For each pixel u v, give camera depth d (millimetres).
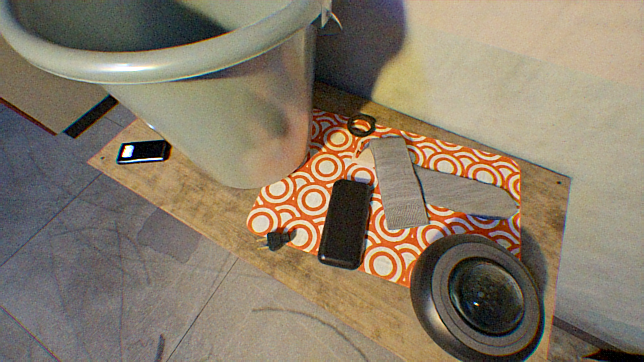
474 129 441
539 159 425
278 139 307
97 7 270
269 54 202
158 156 434
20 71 1119
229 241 378
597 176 398
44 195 1258
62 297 1044
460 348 258
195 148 281
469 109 414
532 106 361
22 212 1218
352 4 372
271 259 366
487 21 307
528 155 429
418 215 381
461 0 304
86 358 948
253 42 166
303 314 1004
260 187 402
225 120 238
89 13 262
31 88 1172
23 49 163
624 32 258
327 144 452
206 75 188
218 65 164
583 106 330
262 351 950
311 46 254
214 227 388
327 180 419
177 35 357
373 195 406
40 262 1110
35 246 1142
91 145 1392
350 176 422
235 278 1068
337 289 346
